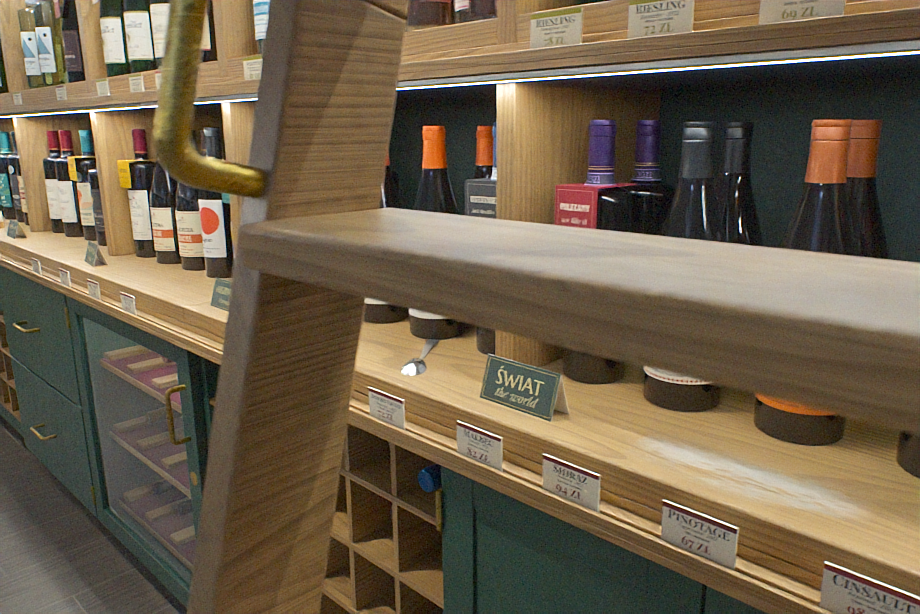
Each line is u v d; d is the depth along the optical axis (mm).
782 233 908
